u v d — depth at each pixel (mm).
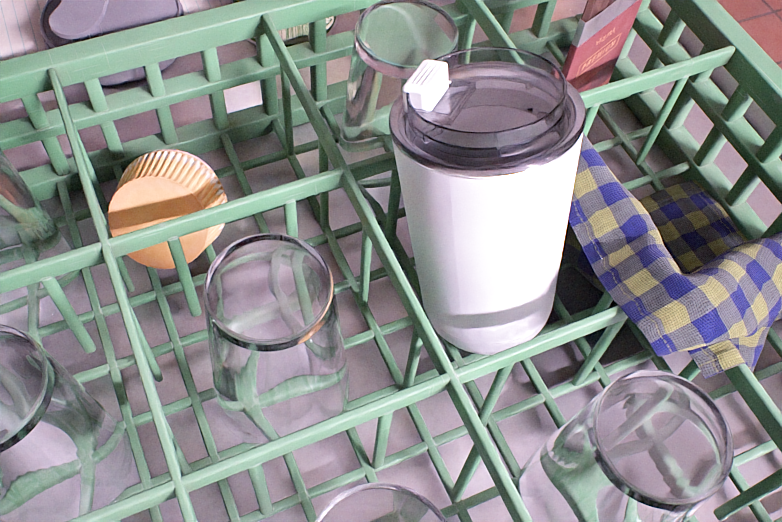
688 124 540
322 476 404
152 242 365
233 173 490
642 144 529
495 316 379
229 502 382
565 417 426
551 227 347
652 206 486
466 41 476
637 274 351
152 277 445
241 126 503
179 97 461
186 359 421
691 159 503
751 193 511
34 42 554
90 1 509
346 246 477
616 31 463
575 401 431
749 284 349
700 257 466
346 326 449
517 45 551
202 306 452
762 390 329
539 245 350
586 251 380
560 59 550
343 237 480
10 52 548
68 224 462
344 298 458
